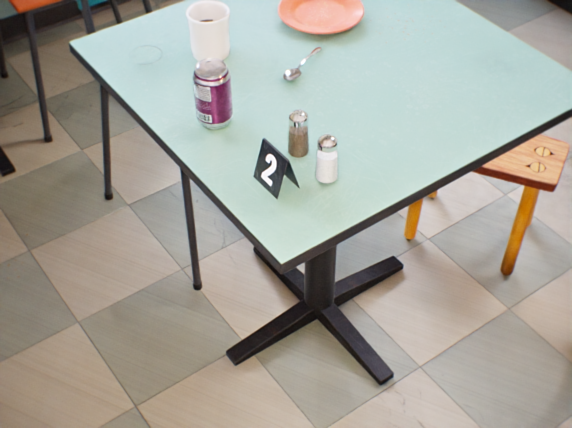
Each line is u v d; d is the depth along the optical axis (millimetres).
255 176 1426
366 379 2035
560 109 1562
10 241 2365
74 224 2411
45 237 2375
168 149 1494
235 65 1665
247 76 1639
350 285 2187
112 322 2160
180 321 2162
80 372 2052
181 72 1649
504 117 1546
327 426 1944
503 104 1573
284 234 1336
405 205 1408
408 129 1522
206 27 1609
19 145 2661
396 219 2422
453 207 2456
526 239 2364
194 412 1971
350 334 2081
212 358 2080
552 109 1562
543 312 2179
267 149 1386
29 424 1950
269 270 2285
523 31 3118
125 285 2248
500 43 1718
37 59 2495
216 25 1611
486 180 2541
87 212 2446
